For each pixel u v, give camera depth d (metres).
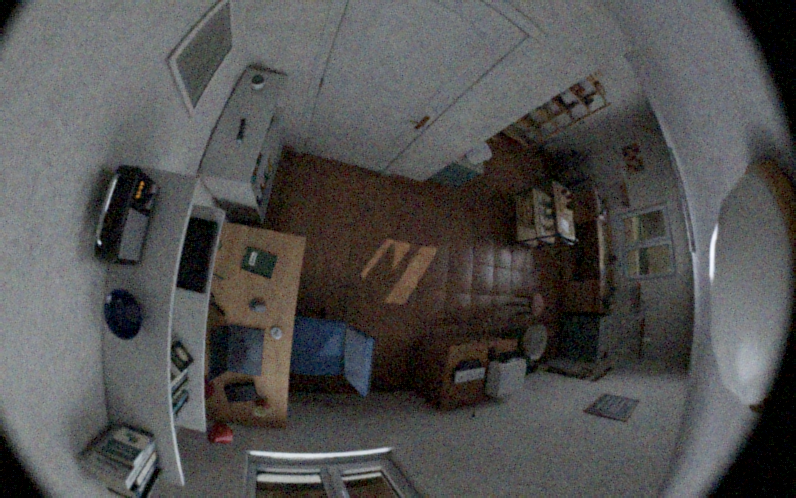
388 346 2.393
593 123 3.068
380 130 1.952
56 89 0.151
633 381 1.621
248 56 1.186
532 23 0.771
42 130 0.152
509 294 3.158
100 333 0.403
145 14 0.295
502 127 1.643
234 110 1.182
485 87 1.290
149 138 0.578
